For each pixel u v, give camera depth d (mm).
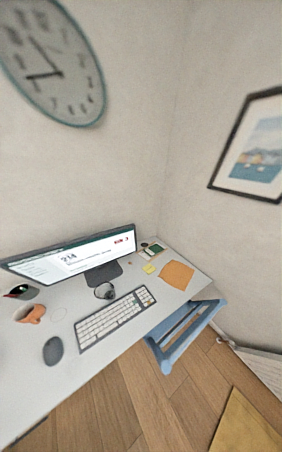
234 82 312
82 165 435
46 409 345
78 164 427
